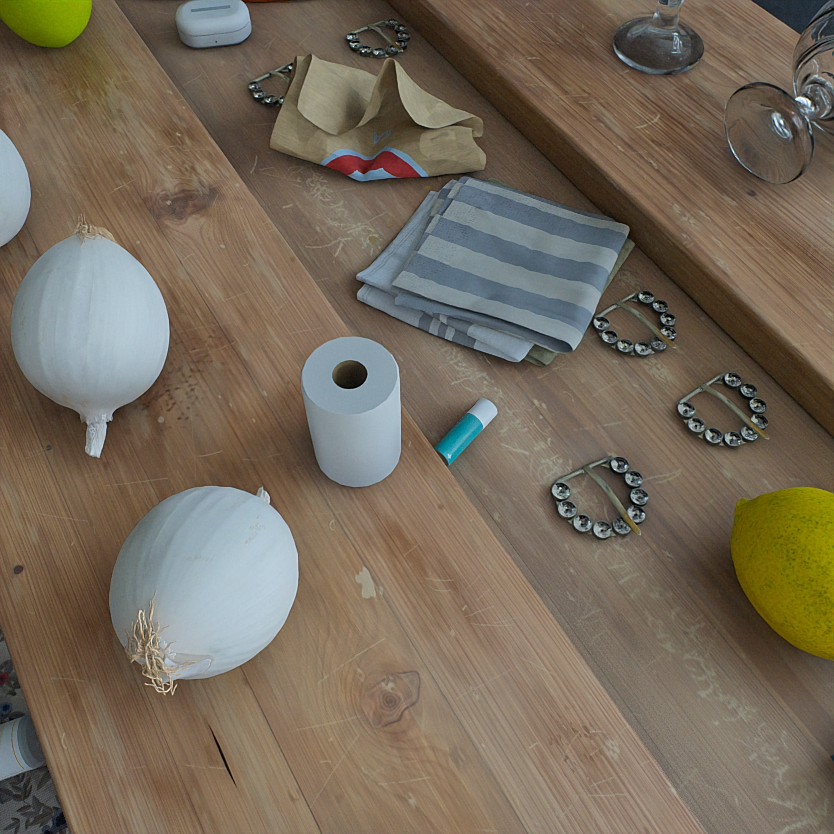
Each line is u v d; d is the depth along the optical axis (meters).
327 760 0.360
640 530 0.458
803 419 0.499
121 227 0.534
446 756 0.361
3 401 0.460
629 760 0.361
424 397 0.505
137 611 0.315
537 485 0.473
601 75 0.625
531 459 0.482
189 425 0.452
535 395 0.507
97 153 0.572
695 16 0.668
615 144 0.582
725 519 0.462
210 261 0.518
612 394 0.508
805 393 0.492
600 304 0.547
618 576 0.443
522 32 0.654
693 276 0.534
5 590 0.400
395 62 0.575
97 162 0.567
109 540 0.415
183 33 0.684
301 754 0.361
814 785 0.388
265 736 0.365
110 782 0.354
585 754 0.362
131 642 0.317
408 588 0.403
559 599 0.436
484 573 0.407
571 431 0.493
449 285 0.536
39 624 0.391
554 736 0.366
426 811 0.349
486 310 0.515
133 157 0.571
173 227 0.534
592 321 0.539
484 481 0.474
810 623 0.380
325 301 0.502
